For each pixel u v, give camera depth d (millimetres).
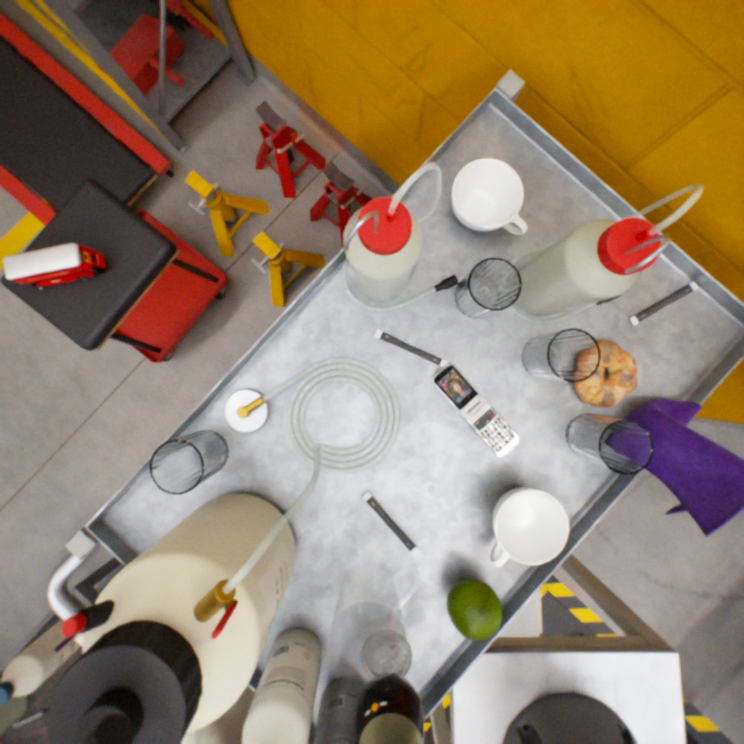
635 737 706
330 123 1387
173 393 1451
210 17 1414
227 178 1486
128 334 1359
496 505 543
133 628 328
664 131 568
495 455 589
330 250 1473
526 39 609
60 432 1446
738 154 524
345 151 1481
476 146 610
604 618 1415
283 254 1255
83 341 1029
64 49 1508
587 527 561
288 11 1022
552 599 1426
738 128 501
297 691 473
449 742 921
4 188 1379
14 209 1482
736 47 443
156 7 1403
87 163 1377
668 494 1433
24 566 1426
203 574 378
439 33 721
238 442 591
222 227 1361
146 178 1379
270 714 442
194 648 342
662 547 1425
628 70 538
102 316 1032
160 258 1043
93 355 1458
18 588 1422
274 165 1488
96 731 244
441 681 569
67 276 998
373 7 791
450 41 718
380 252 390
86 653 312
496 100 598
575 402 593
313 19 970
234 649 365
